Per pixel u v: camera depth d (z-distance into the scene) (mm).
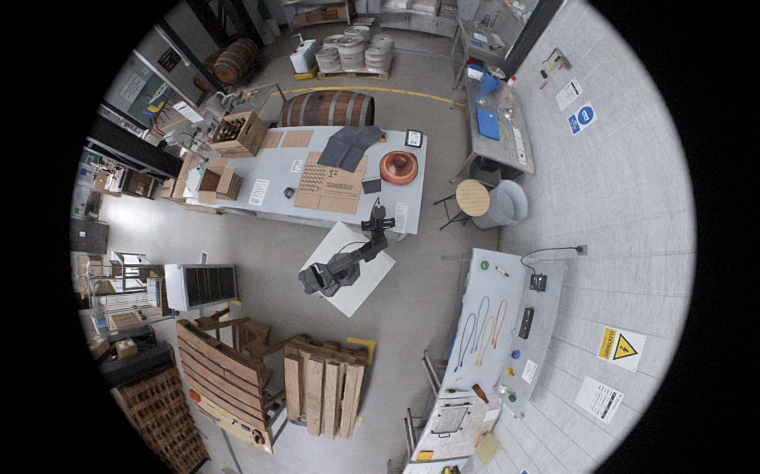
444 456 960
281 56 2452
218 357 989
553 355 818
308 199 1168
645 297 290
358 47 1723
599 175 646
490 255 1187
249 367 1000
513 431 779
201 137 1695
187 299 1100
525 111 1403
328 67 2054
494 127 1353
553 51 683
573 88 677
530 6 632
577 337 676
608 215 596
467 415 1016
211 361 984
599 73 387
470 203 1412
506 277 1169
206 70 1463
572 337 716
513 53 1149
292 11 2203
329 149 1213
